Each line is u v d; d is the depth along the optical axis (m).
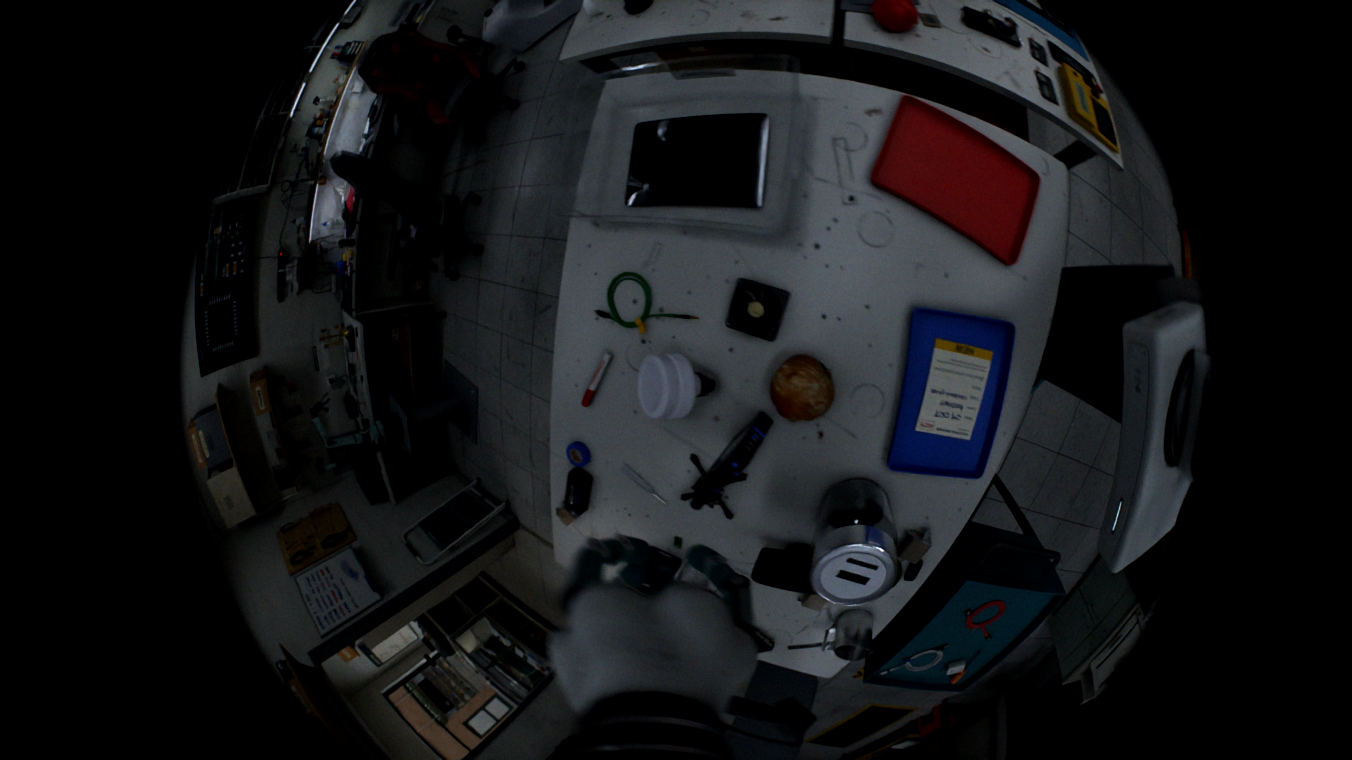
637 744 0.064
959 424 0.448
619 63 1.256
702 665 0.107
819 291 0.500
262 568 0.644
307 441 1.525
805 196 0.470
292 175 0.835
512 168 1.646
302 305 1.327
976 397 0.428
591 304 0.661
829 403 0.492
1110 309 0.289
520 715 0.986
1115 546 0.153
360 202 1.304
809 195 0.468
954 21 0.252
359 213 1.332
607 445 0.727
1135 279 0.195
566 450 0.783
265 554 0.757
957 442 0.456
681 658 0.109
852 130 0.411
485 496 2.329
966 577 0.478
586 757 0.063
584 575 0.160
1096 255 0.668
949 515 0.482
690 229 0.552
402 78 1.011
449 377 2.303
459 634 2.216
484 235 1.840
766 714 0.124
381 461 1.818
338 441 1.355
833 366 0.518
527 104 1.510
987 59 0.261
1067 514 0.904
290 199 0.913
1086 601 0.681
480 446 2.339
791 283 0.513
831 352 0.514
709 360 0.594
